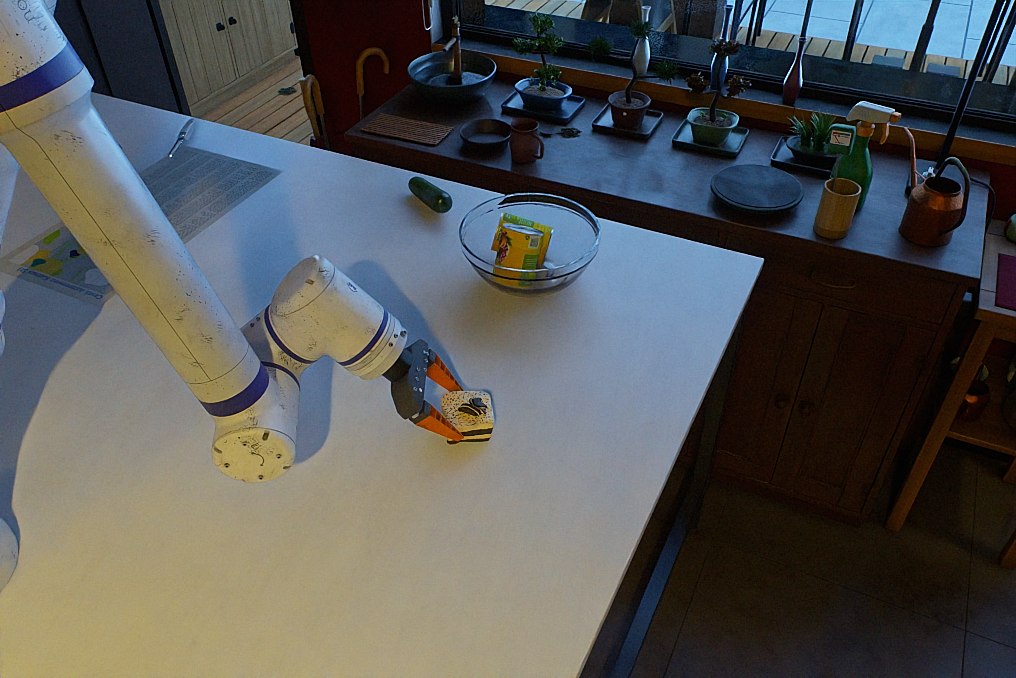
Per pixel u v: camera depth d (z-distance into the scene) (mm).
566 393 1345
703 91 1853
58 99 730
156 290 871
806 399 1942
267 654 1011
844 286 1689
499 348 1430
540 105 2102
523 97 2116
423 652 1010
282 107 4081
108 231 817
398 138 2032
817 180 1856
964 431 1900
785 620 1964
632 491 1192
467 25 2342
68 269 1621
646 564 2084
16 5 689
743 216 1749
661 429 1283
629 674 1643
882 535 2142
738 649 1910
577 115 2115
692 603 2001
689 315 1492
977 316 1678
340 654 1010
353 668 996
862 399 1882
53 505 1187
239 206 1790
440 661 1001
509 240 1472
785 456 2079
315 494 1195
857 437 1953
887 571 2061
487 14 2511
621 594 2021
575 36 2370
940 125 1908
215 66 3973
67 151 763
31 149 753
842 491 2070
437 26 2316
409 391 1164
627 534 1136
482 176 1964
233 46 4043
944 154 1817
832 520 2179
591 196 1848
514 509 1171
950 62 4387
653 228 1842
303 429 1292
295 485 1208
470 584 1081
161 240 857
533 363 1400
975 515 2186
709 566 2078
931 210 1609
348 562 1108
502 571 1095
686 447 2216
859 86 2095
